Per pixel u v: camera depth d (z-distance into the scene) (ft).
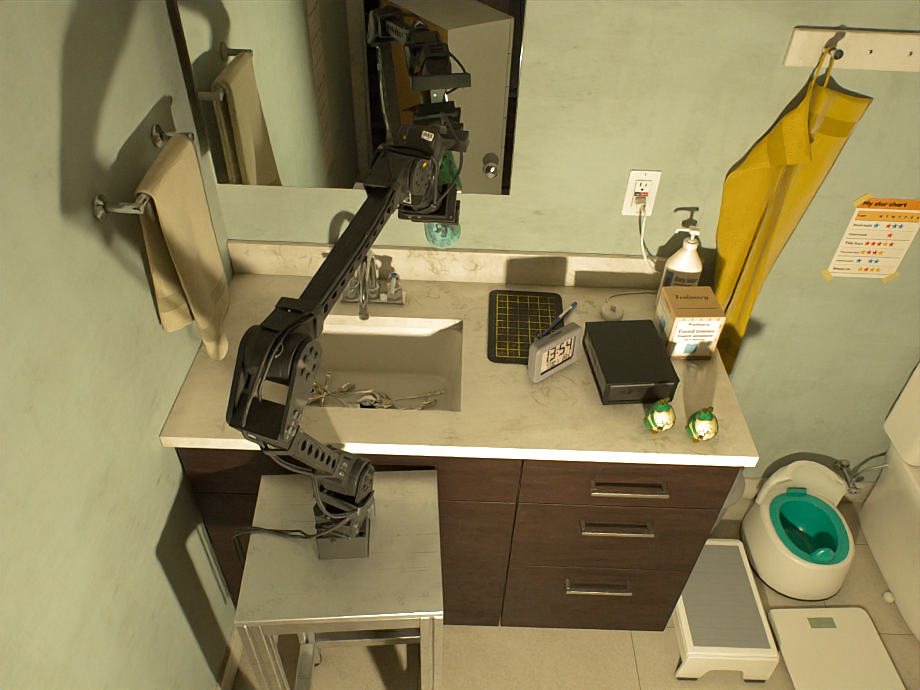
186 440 4.445
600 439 4.546
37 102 3.055
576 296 5.695
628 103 4.818
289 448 3.028
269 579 4.003
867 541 7.343
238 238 5.596
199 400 4.672
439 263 5.662
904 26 4.461
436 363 5.659
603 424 4.646
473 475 4.745
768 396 6.718
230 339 5.143
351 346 5.583
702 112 4.854
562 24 4.479
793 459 7.342
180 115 4.587
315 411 4.637
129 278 3.961
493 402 4.760
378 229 3.391
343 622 3.902
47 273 3.174
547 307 5.556
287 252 5.610
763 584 6.954
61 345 3.307
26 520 3.085
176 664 4.859
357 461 3.903
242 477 4.793
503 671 6.214
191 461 4.684
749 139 4.981
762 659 5.952
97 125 3.559
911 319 6.061
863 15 4.420
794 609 6.676
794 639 6.452
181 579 4.892
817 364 6.430
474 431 4.557
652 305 5.642
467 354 5.116
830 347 6.289
